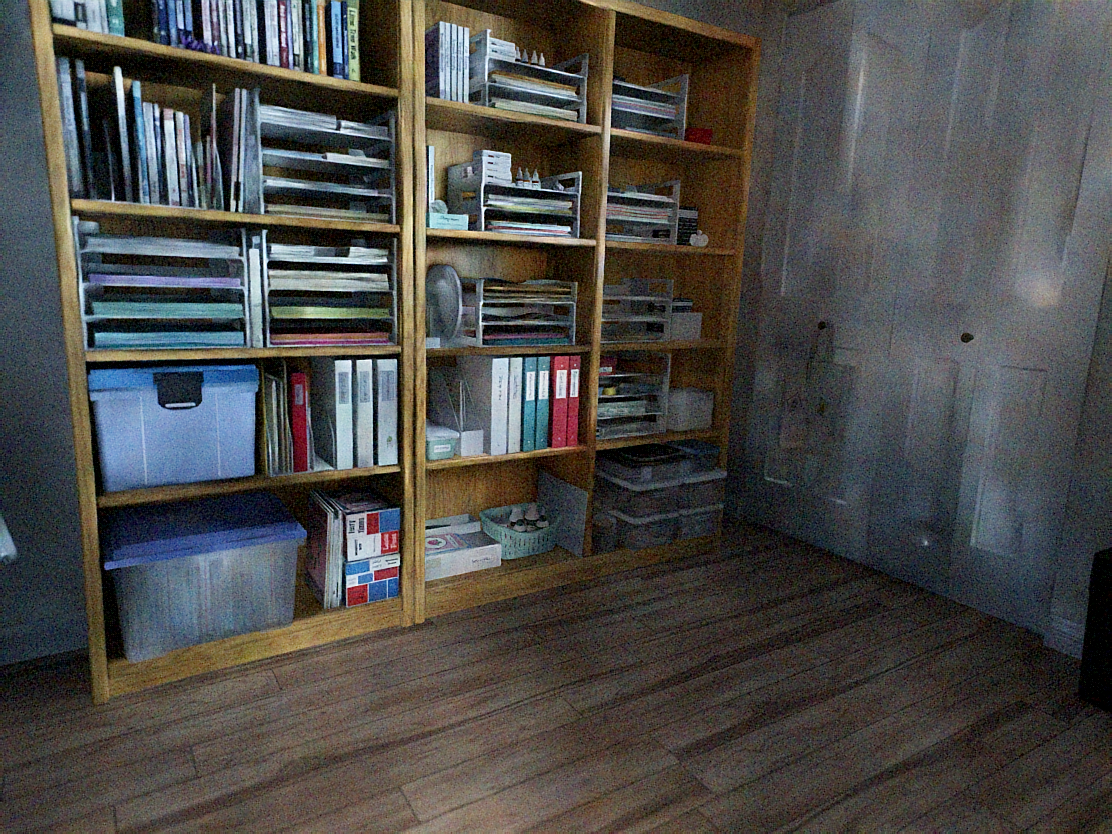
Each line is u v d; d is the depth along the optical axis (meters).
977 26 2.258
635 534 2.533
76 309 1.572
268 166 2.005
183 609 1.769
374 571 2.052
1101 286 2.023
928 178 2.398
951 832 1.424
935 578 2.468
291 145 2.027
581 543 2.434
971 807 1.494
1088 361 2.059
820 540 2.845
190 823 1.377
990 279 2.257
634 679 1.895
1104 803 1.531
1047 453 2.159
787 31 2.823
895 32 2.465
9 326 1.788
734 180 2.575
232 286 1.764
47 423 1.860
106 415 1.675
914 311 2.464
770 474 3.037
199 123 1.903
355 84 1.805
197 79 1.779
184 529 1.801
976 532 2.352
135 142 1.632
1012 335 2.215
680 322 2.618
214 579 1.795
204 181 1.708
